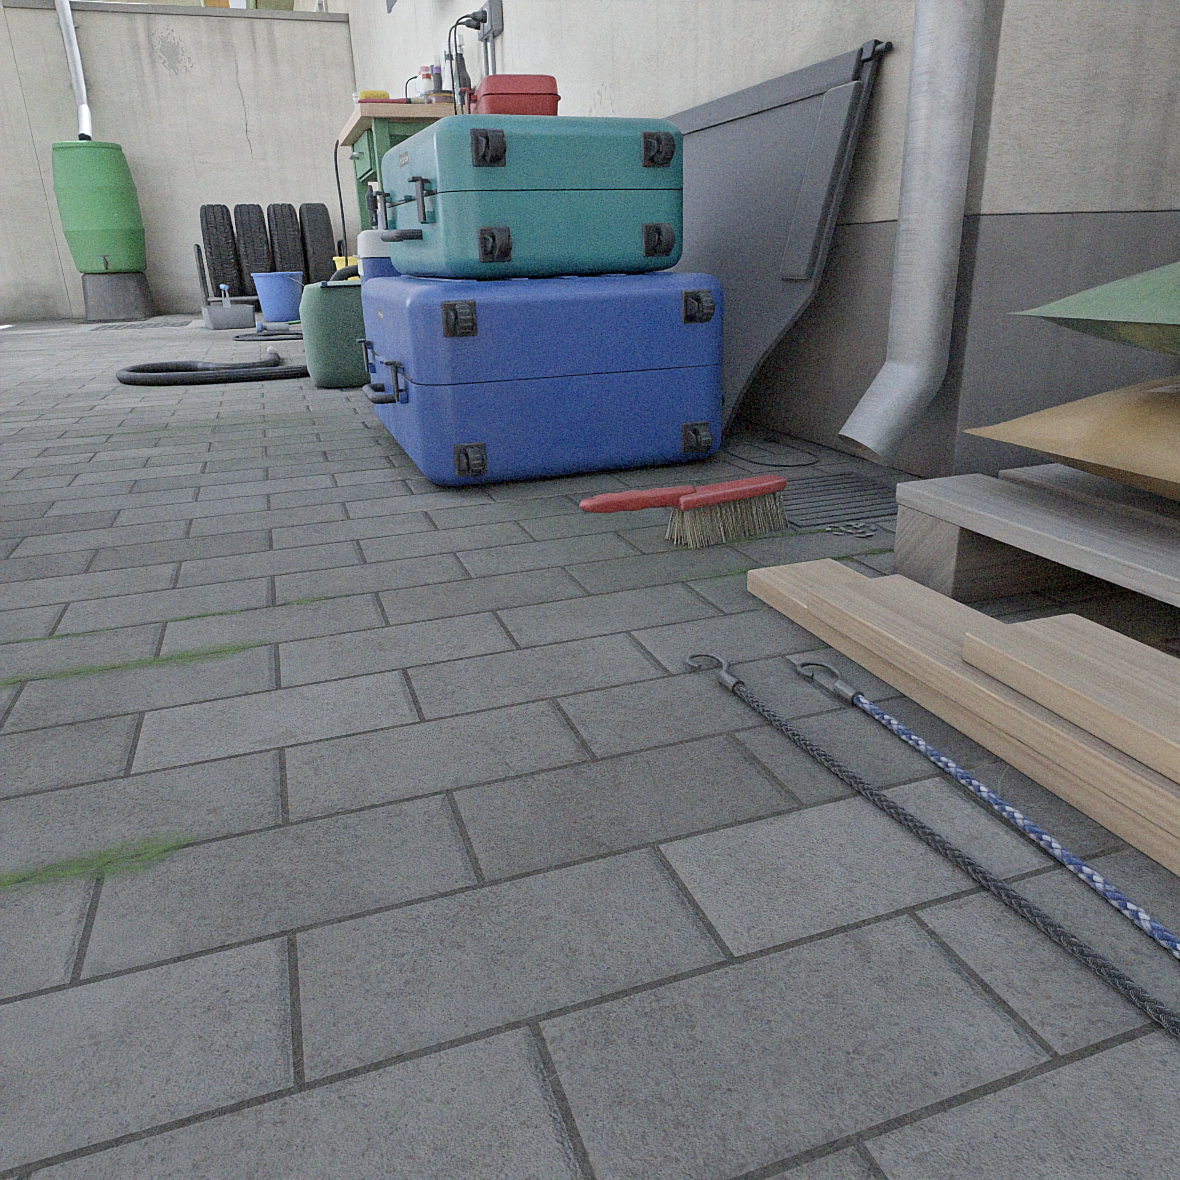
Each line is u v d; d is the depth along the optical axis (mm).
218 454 1648
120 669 777
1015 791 564
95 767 625
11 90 5943
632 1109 363
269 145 6521
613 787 582
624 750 625
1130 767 505
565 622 845
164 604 923
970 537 834
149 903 490
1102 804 524
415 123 3195
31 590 976
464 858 518
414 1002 419
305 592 944
